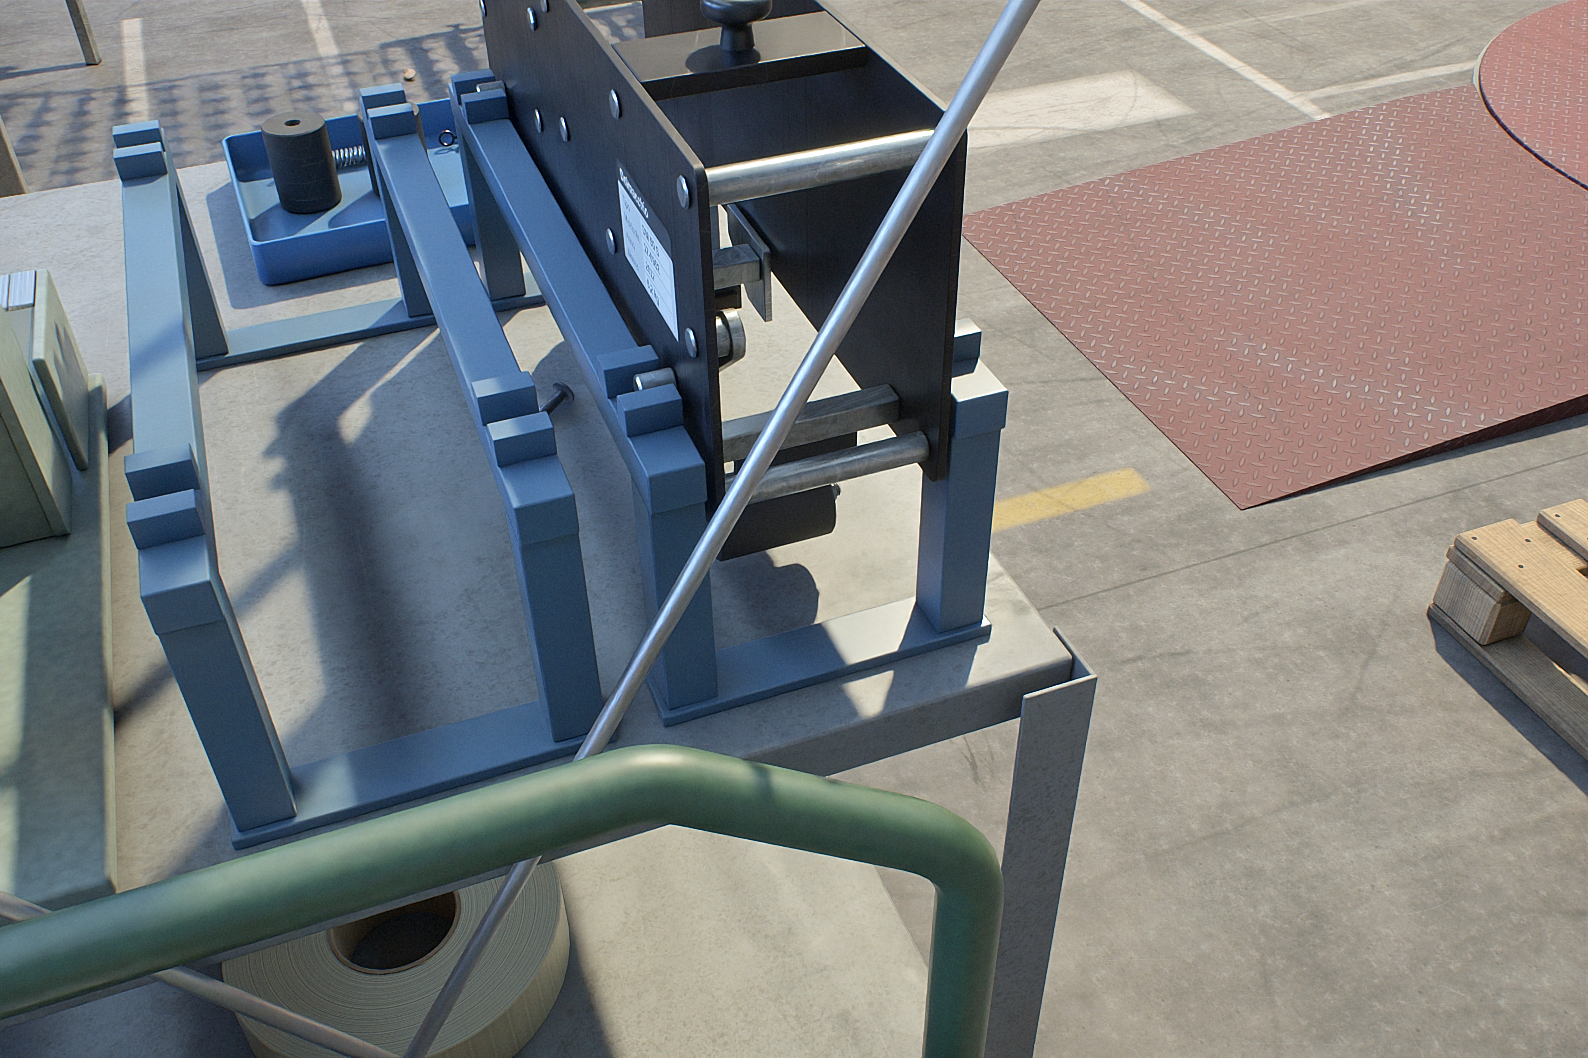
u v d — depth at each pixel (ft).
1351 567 6.626
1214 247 8.806
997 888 1.572
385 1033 2.781
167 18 12.456
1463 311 8.075
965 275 8.777
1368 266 8.505
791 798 1.444
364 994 2.848
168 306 1.975
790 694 1.970
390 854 1.323
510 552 2.214
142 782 1.865
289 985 2.867
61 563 2.128
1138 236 8.978
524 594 1.748
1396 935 5.090
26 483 2.107
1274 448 7.290
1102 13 12.208
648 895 3.217
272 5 12.669
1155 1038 4.794
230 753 1.692
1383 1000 4.891
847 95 1.802
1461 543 6.070
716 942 3.118
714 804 1.411
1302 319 8.142
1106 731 5.862
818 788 1.466
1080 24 12.016
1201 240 8.881
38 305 2.294
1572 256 8.411
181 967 1.697
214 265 2.935
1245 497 7.023
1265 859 5.354
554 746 1.876
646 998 3.015
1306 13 12.135
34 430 2.107
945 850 1.506
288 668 2.024
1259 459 7.234
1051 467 7.254
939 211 1.627
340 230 2.844
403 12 12.483
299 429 2.478
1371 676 6.082
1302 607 6.421
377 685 1.995
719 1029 2.956
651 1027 2.962
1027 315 8.402
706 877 3.252
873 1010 2.985
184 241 2.484
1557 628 5.679
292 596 2.142
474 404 1.780
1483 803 5.544
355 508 2.305
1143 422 7.546
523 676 2.004
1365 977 4.961
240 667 1.623
